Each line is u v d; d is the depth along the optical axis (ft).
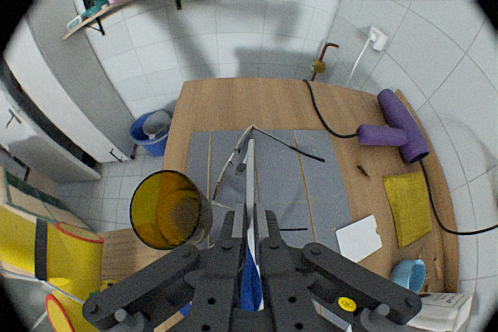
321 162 0.859
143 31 1.733
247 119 0.948
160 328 0.763
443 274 0.555
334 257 0.190
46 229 0.325
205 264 0.201
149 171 3.765
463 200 0.547
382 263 0.643
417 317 0.323
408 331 0.355
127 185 3.540
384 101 1.038
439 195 0.791
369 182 0.844
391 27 0.925
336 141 0.942
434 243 0.680
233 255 0.203
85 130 2.144
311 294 0.196
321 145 0.907
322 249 0.207
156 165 3.852
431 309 0.271
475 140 0.416
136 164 3.807
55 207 2.015
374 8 0.996
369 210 0.770
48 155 1.809
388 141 0.832
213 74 2.964
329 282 0.208
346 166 0.873
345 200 0.777
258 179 0.788
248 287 0.523
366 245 0.681
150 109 3.510
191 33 2.054
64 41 0.758
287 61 2.808
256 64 2.852
